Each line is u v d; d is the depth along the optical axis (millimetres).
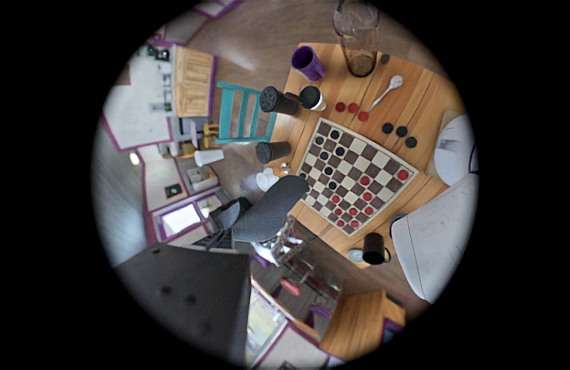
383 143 269
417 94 169
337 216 428
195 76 1596
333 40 645
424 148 199
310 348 900
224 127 634
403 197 267
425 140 192
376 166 292
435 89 134
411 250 104
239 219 158
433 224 92
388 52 467
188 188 2797
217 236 113
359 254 410
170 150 3237
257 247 1114
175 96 1556
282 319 1185
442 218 83
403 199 268
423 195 226
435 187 198
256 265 1934
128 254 757
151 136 1857
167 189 2465
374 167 297
